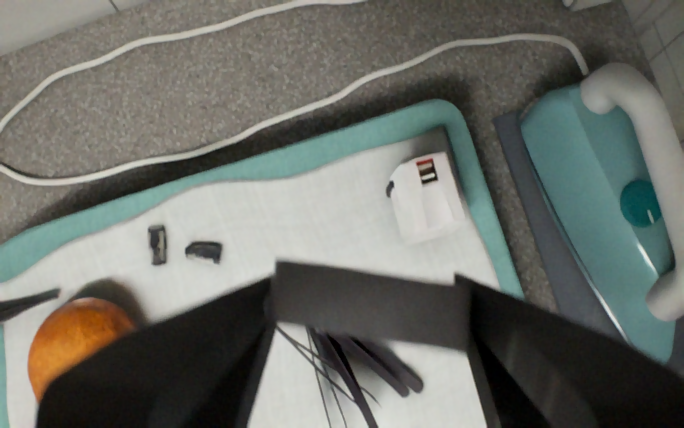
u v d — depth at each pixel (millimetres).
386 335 114
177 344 91
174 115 551
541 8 557
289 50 559
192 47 564
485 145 532
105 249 447
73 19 577
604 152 444
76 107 557
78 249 446
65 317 396
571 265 503
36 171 546
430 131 453
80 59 567
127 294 440
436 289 115
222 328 99
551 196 498
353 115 543
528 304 111
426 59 551
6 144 553
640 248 429
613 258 450
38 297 442
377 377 420
